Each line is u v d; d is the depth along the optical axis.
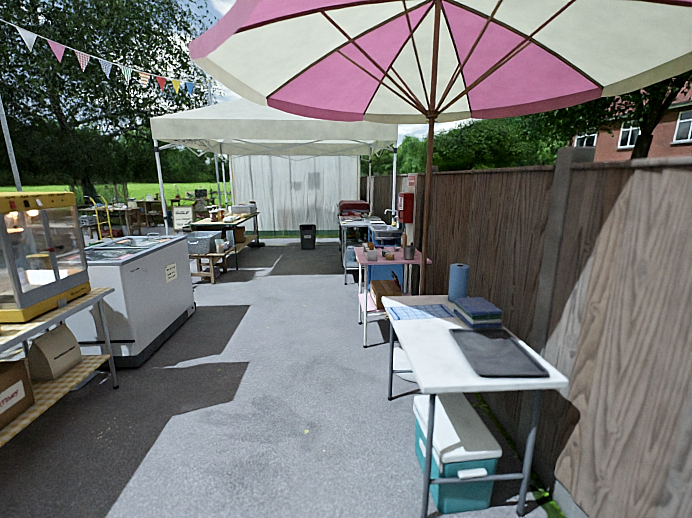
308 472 1.620
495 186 1.910
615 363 1.127
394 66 2.698
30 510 1.434
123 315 2.370
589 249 1.233
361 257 2.739
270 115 4.218
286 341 2.926
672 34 1.654
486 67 2.571
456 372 1.246
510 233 1.758
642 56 1.882
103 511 1.430
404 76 2.802
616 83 2.267
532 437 1.312
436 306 1.883
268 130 4.020
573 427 1.325
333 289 4.304
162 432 1.876
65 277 1.858
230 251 4.971
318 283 4.551
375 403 2.118
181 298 3.195
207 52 1.511
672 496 0.939
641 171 1.019
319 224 8.270
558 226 1.378
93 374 2.419
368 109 3.334
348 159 7.948
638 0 1.542
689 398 0.889
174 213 8.330
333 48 2.333
